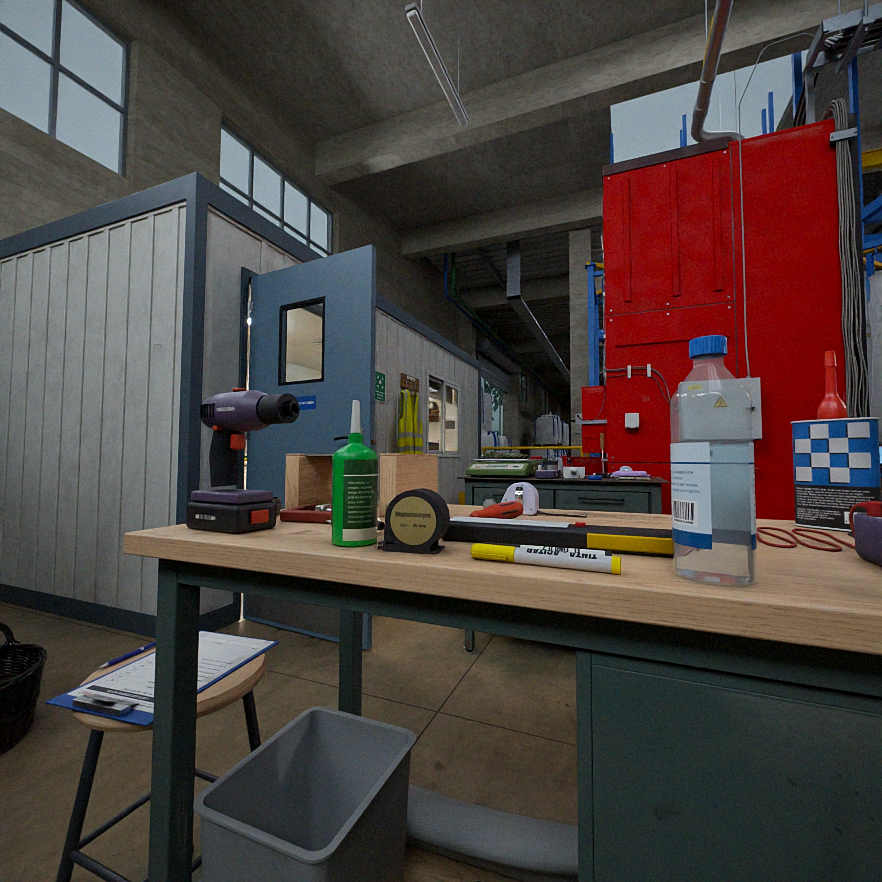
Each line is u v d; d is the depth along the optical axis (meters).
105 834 1.099
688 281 2.361
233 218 2.532
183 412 2.267
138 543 0.602
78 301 2.709
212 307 2.420
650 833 0.384
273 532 0.621
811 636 0.318
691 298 2.352
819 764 0.342
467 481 2.178
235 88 5.585
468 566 0.430
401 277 9.724
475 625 0.446
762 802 0.355
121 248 2.569
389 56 5.523
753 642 0.357
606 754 0.401
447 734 1.501
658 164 2.444
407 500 0.493
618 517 0.791
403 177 7.907
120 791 1.240
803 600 0.330
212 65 5.273
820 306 2.136
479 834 0.802
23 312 2.943
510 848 0.775
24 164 3.592
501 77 5.822
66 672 1.923
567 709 1.652
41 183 3.696
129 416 2.472
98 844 1.070
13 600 2.804
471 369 6.547
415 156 6.554
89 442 2.602
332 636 2.232
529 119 5.831
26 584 2.784
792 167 2.205
